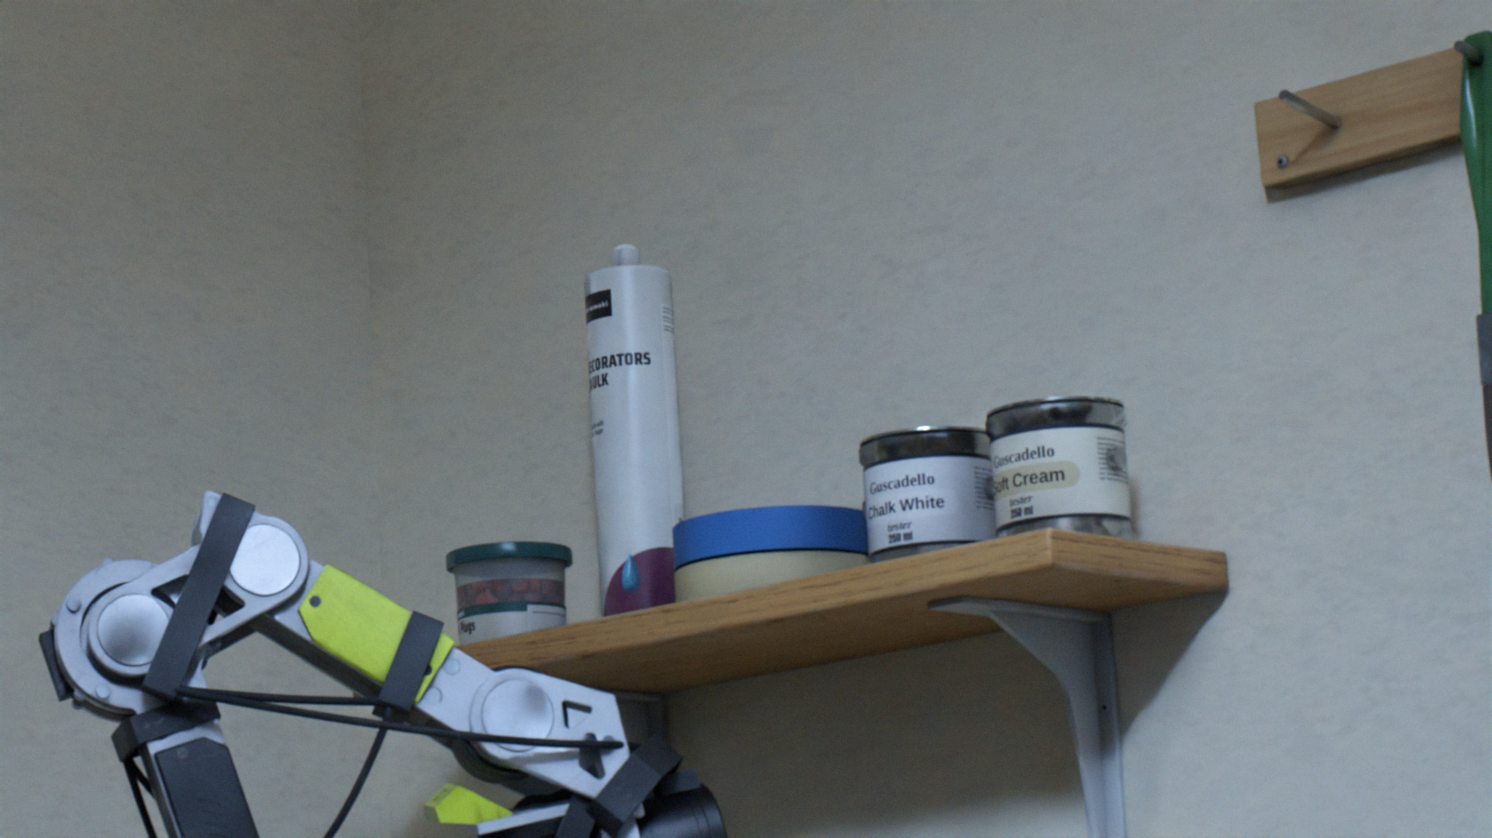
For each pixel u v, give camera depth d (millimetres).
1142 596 2172
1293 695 2123
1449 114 2096
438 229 2660
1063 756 2226
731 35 2501
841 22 2437
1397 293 2119
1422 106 2109
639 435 2395
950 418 2326
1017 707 2255
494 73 2647
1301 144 2162
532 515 2555
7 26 2554
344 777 2584
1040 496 2130
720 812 2166
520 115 2623
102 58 2597
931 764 2292
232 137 2652
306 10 2722
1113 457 2132
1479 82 2051
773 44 2474
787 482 2407
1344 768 2091
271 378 2625
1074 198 2288
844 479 2376
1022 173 2318
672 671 2361
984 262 2327
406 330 2666
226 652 2546
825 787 2345
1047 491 2129
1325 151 2150
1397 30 2147
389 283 2685
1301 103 2126
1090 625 2221
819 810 2345
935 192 2363
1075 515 2122
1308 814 2102
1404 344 2111
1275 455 2158
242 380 2608
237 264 2629
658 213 2520
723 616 2225
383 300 2687
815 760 2354
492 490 2584
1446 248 2102
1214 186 2218
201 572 2168
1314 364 2150
